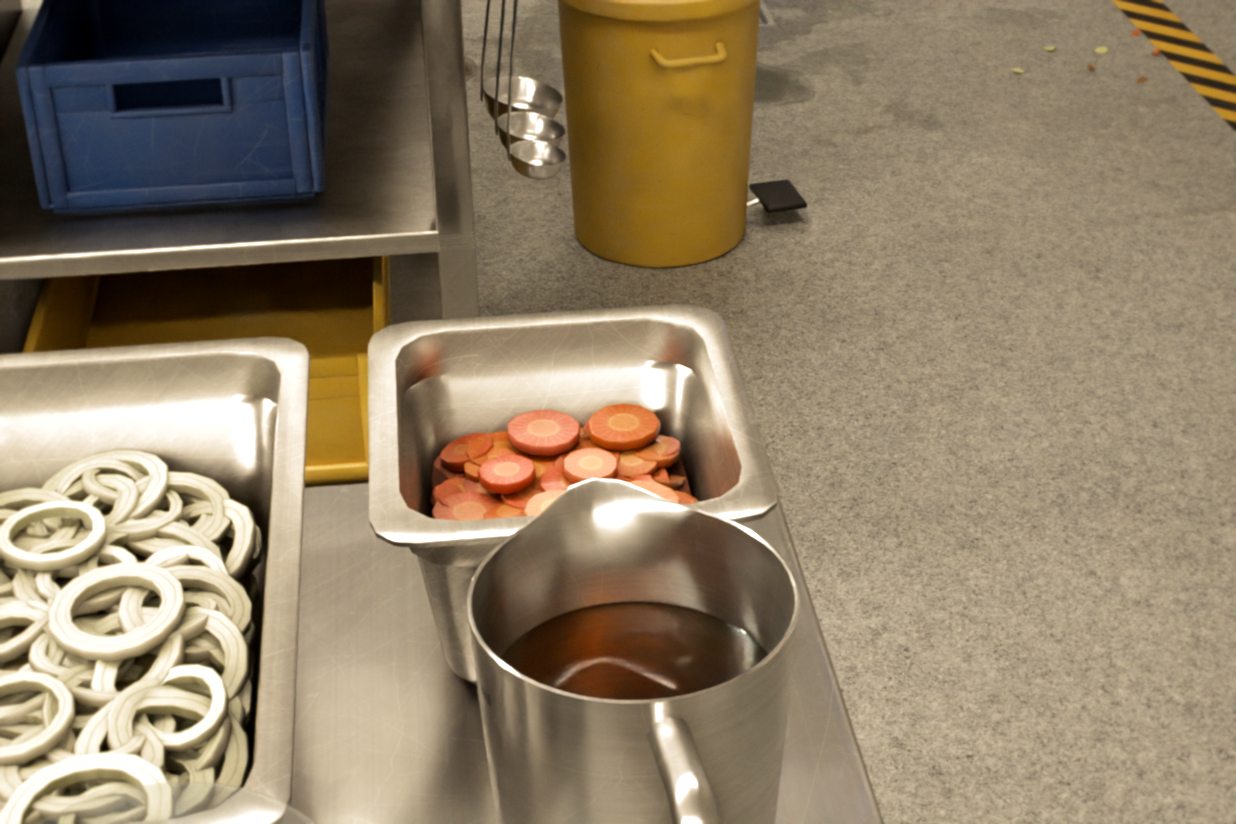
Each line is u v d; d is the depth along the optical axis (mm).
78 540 831
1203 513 2507
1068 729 2159
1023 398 2752
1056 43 3892
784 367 2834
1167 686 2218
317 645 862
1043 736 2150
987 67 3791
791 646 651
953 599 2362
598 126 2997
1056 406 2732
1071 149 3462
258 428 892
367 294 2608
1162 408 2723
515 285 3059
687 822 590
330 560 916
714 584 716
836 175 3384
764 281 3058
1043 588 2378
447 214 2036
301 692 835
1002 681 2231
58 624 768
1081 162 3415
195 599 797
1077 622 2320
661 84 2921
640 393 917
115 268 2027
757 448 807
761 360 2852
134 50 2402
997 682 2229
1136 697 2203
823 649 855
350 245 2043
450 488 866
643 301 3009
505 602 700
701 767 603
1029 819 2041
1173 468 2596
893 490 2562
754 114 3613
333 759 799
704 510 770
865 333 2915
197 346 886
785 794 777
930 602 2358
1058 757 2121
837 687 835
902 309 2975
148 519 840
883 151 3465
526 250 3160
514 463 861
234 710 753
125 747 718
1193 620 2320
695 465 885
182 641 766
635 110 2950
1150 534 2469
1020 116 3588
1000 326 2927
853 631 2312
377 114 2310
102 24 2381
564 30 2980
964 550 2447
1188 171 3378
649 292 3033
